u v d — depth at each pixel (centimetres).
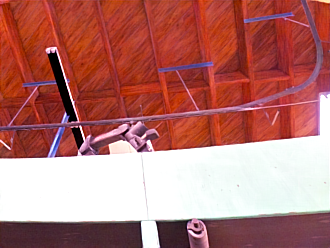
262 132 322.6
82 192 71.1
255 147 76.1
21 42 331.9
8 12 313.9
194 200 62.0
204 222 58.2
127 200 65.8
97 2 285.6
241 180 65.2
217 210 58.0
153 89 303.4
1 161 91.0
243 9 265.7
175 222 59.3
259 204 57.3
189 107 326.2
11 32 310.4
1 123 338.3
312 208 53.5
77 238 64.7
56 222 62.7
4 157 384.8
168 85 314.7
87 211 64.3
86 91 338.7
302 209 53.8
